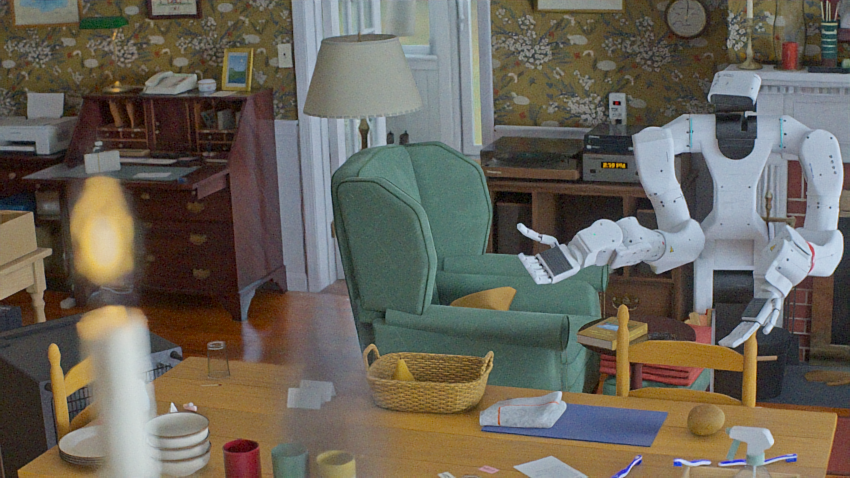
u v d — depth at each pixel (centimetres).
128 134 697.5
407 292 466.6
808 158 358.7
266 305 691.7
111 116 716.5
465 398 344.8
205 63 699.3
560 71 636.0
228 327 659.8
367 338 483.9
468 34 1006.1
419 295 464.8
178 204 663.4
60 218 710.8
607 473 308.6
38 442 428.1
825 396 539.9
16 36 735.9
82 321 474.4
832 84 529.2
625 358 354.4
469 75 1014.2
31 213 518.0
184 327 662.1
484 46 644.3
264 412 353.0
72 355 439.8
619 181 591.8
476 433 334.6
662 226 369.4
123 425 59.7
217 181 643.5
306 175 694.3
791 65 535.1
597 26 624.3
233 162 652.6
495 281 525.6
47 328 466.6
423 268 461.4
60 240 738.3
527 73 641.8
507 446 326.1
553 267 335.3
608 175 592.9
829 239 356.7
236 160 655.3
